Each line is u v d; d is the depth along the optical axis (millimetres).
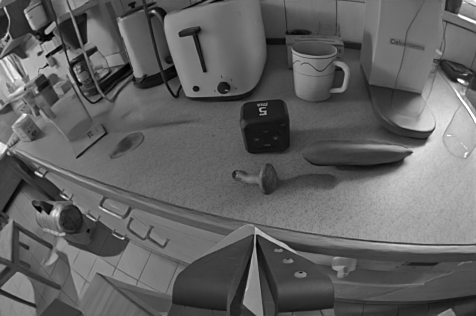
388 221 204
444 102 316
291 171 278
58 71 1003
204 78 378
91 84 622
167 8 589
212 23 295
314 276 64
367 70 354
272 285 68
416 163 243
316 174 268
